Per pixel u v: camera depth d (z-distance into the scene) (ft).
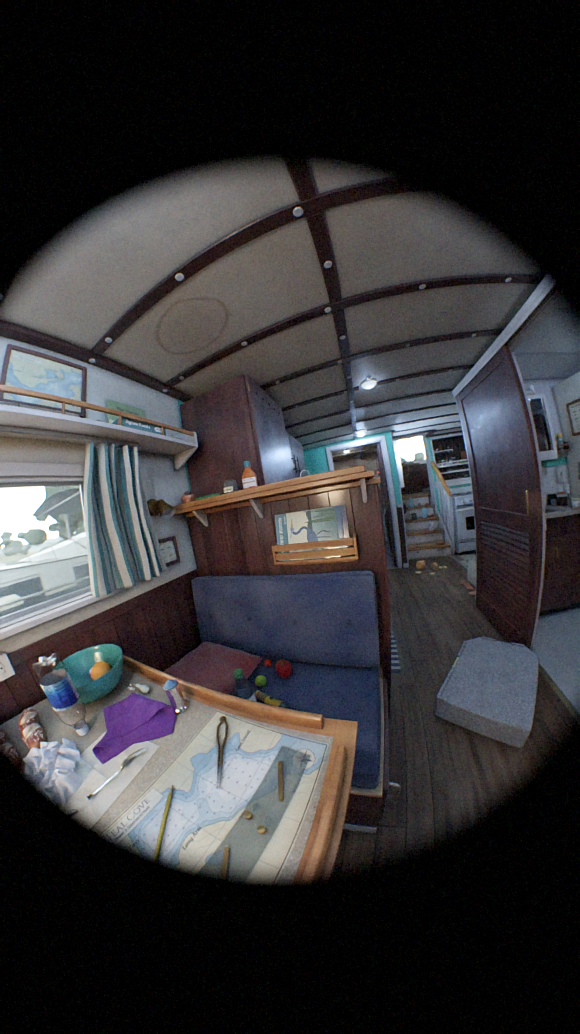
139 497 2.591
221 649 2.960
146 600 2.860
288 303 2.215
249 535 3.433
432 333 2.809
